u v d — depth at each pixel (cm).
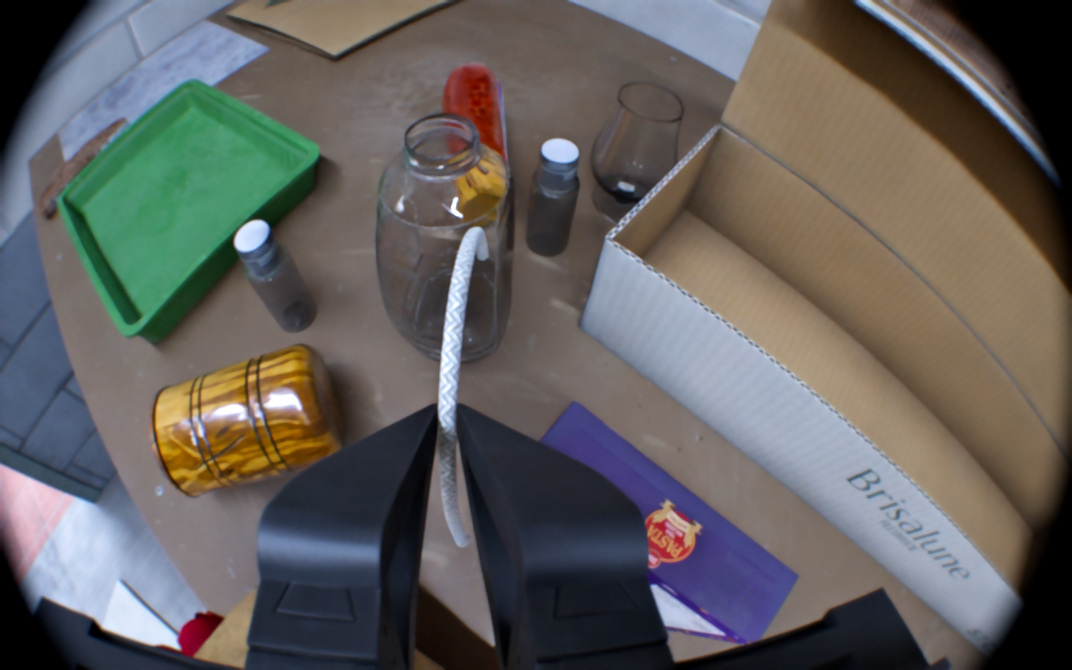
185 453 24.5
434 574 29.3
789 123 29.9
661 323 29.9
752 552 18.5
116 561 98.9
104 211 40.5
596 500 7.8
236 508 29.8
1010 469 30.0
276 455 26.2
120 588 32.3
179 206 40.7
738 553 18.5
